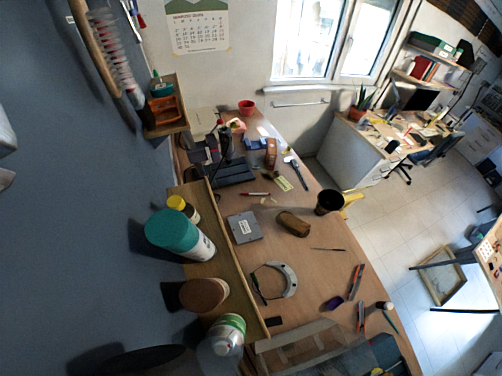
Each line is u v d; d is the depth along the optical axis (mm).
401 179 1940
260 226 706
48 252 75
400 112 1585
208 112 1003
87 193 135
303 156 2061
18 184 65
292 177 844
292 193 793
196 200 411
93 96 167
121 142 237
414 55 913
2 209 52
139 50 444
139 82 402
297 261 627
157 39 625
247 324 267
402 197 1787
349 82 1234
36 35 60
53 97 98
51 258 75
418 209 1694
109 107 211
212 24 634
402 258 1393
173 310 202
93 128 164
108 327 89
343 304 528
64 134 114
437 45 674
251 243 667
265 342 429
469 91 1571
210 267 327
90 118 159
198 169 736
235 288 305
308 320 503
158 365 53
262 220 721
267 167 843
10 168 60
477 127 1842
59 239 87
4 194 55
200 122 942
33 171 78
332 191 663
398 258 1397
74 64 122
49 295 61
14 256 51
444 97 1621
